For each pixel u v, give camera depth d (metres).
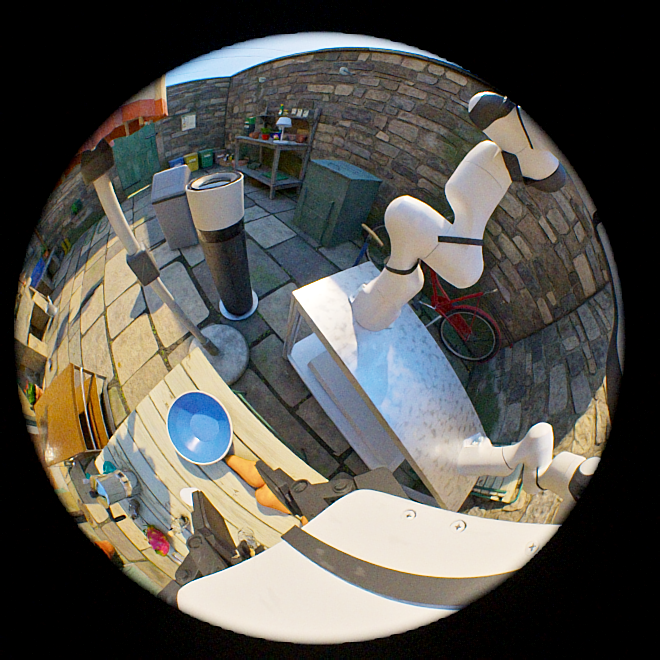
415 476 1.079
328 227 1.591
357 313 0.562
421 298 1.859
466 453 0.443
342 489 0.068
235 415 0.416
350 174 1.132
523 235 0.665
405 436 0.460
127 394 0.799
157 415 0.346
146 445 0.297
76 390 0.465
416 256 0.321
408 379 0.537
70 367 0.353
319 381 1.066
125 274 1.102
